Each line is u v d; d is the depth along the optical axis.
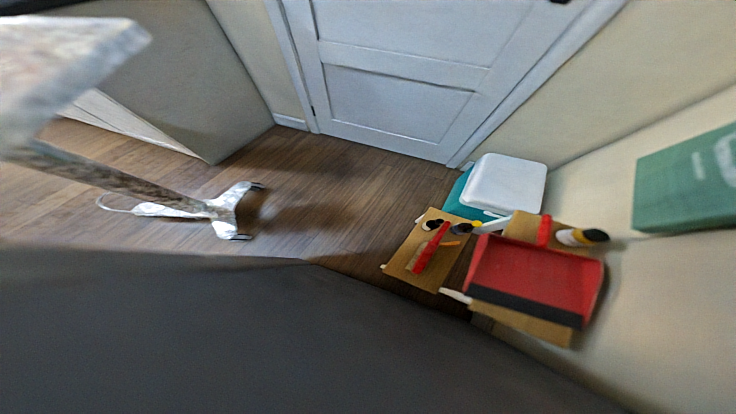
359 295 0.516
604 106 0.703
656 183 0.502
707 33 0.484
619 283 0.498
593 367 0.444
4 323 0.091
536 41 0.604
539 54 0.630
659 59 0.552
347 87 1.025
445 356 0.273
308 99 1.185
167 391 0.087
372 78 0.927
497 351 0.436
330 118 1.292
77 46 0.372
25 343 0.086
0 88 0.296
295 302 0.272
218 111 1.137
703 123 0.557
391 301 0.618
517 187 0.869
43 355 0.084
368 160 1.361
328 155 1.383
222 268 0.325
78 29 0.413
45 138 1.453
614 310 0.474
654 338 0.393
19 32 0.403
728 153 0.395
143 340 0.111
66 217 1.118
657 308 0.415
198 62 0.931
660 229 0.452
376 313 0.381
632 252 0.515
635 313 0.439
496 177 0.897
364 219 1.124
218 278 0.257
